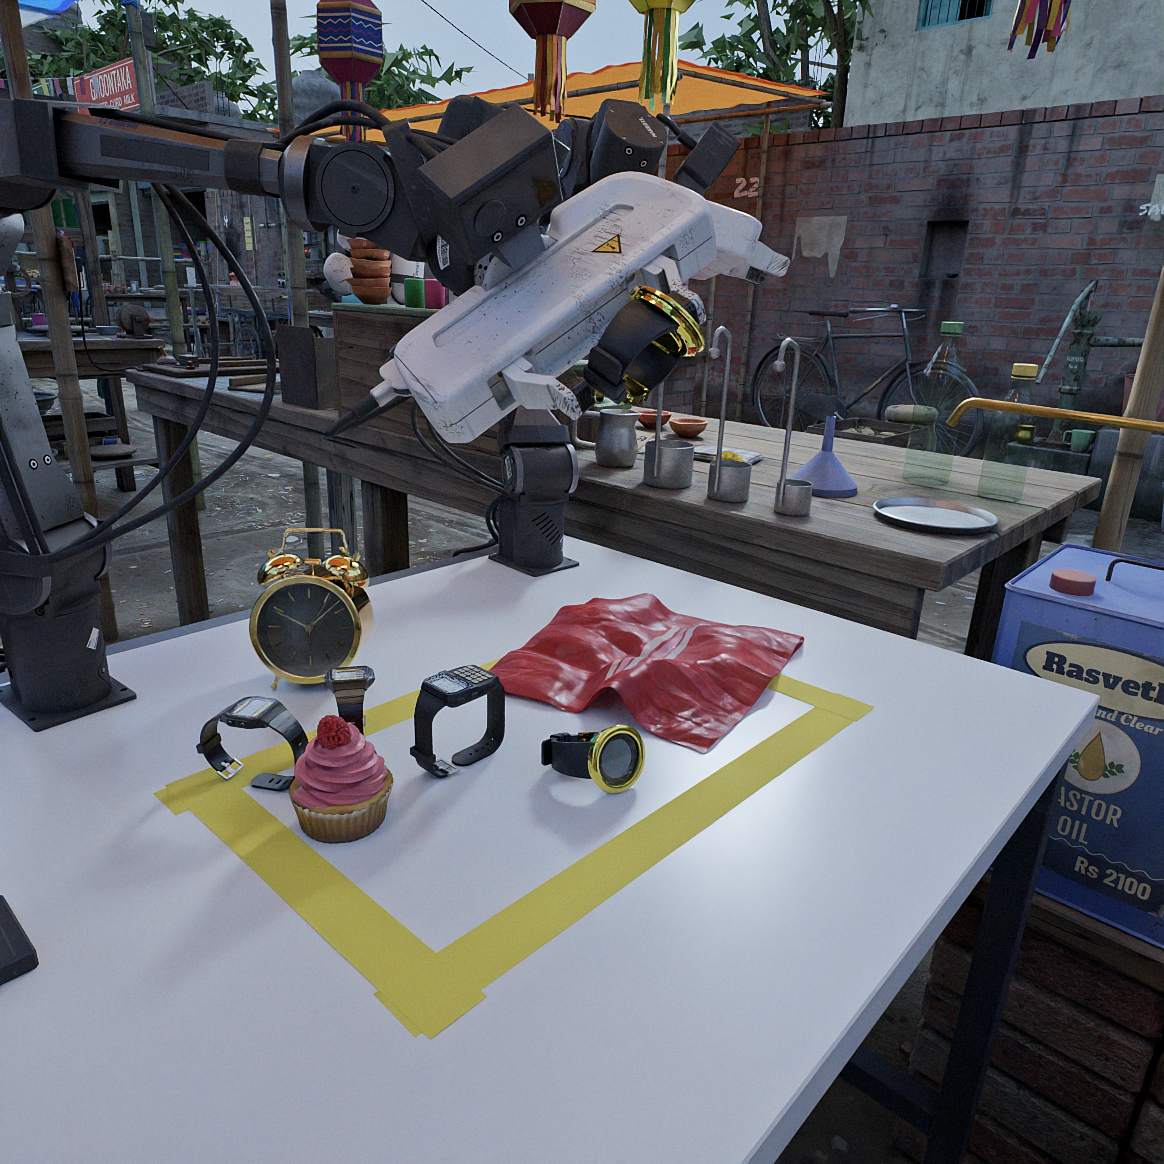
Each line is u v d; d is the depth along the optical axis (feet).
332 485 9.475
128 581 10.152
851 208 19.195
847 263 19.534
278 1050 1.275
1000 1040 3.249
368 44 7.720
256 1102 1.193
